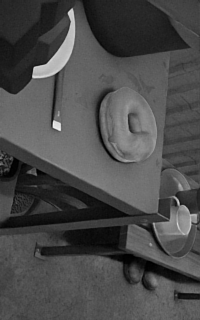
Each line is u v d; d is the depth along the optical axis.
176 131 1.460
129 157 0.586
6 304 1.464
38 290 1.578
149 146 0.608
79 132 0.559
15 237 1.533
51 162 0.514
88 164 0.564
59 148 0.527
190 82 1.194
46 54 0.083
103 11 0.581
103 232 1.902
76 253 1.499
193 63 1.107
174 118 1.383
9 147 0.484
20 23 0.067
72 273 1.722
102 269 1.862
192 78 1.176
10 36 0.066
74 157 0.545
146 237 1.340
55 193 1.244
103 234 1.900
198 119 1.370
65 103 0.547
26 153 0.493
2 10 0.067
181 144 1.516
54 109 0.524
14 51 0.068
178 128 1.416
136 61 0.690
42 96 0.518
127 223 0.696
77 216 0.776
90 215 0.758
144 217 0.655
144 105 0.616
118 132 0.568
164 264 1.402
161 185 1.447
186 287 2.369
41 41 0.078
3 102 0.471
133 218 0.667
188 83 1.200
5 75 0.074
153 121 0.629
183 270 1.479
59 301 1.648
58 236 1.693
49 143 0.515
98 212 0.749
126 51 0.619
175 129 1.423
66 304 1.673
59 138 0.529
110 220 0.692
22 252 1.547
